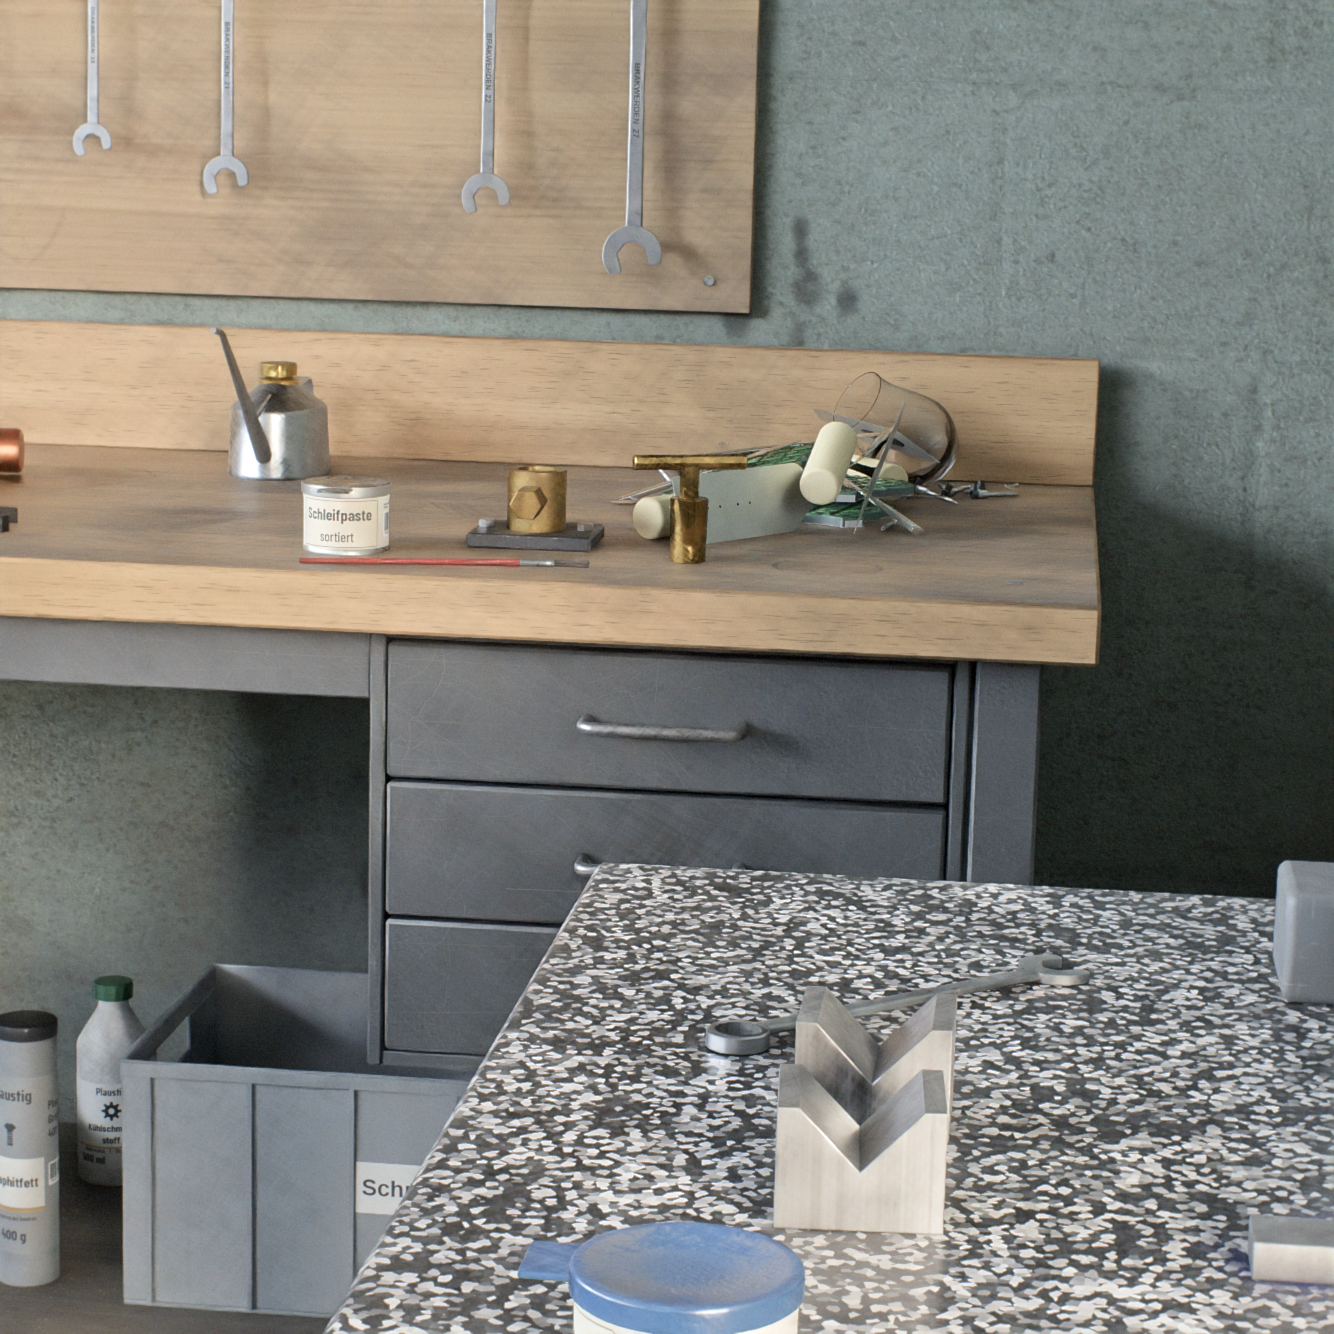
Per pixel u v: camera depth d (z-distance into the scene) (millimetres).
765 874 1616
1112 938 1514
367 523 2477
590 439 3037
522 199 3016
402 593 2386
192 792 3182
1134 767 3062
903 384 2991
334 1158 2691
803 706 2408
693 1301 924
